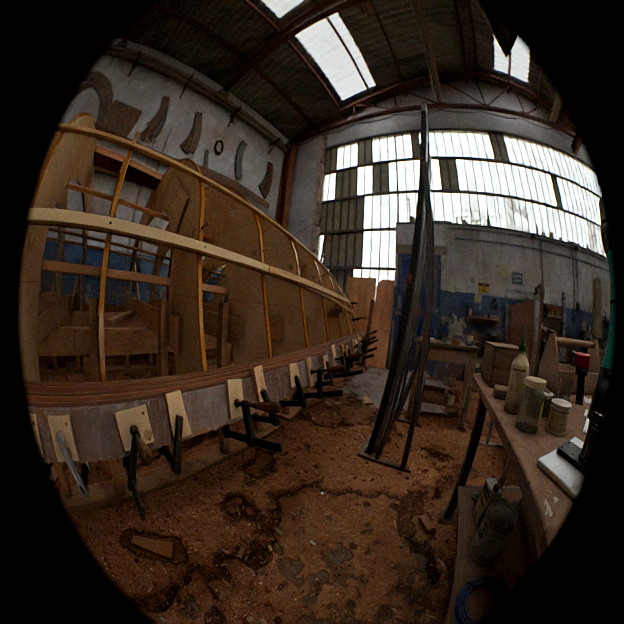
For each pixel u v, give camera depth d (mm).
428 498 971
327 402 2433
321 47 3099
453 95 3353
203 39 2154
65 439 156
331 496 1074
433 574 458
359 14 2160
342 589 485
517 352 550
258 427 1621
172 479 824
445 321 3704
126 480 608
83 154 453
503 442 304
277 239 1641
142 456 249
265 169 5491
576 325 1672
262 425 1723
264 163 5422
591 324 1291
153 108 2355
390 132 4564
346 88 4316
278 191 6063
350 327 3075
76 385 261
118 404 360
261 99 4435
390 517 882
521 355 383
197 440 1330
